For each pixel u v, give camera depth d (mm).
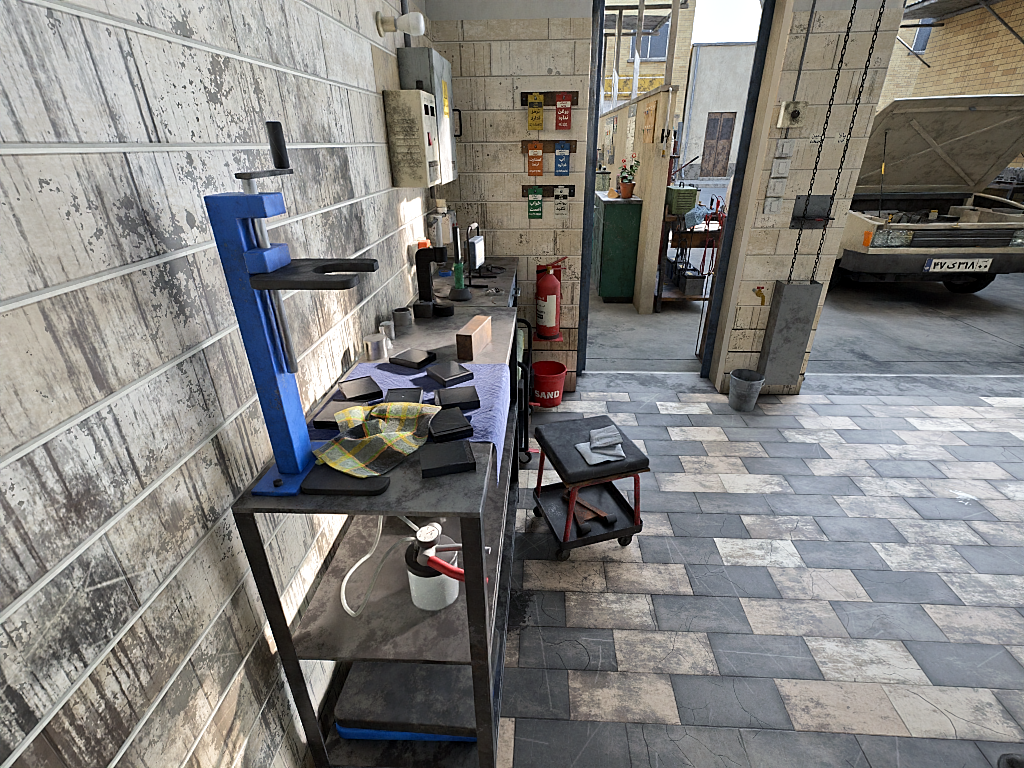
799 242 2647
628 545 1964
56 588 571
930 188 4919
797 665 1515
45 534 557
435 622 1076
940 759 1289
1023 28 6469
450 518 1372
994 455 2502
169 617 742
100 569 626
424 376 1298
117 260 644
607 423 1973
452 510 826
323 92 1229
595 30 2532
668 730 1351
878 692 1442
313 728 1110
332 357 1295
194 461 789
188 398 774
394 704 1230
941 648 1565
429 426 1026
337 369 1327
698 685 1461
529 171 2576
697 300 4525
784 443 2613
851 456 2502
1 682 516
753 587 1777
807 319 2780
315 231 1192
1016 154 4557
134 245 670
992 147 4507
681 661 1527
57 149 566
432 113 1826
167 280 729
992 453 2518
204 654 820
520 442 2423
